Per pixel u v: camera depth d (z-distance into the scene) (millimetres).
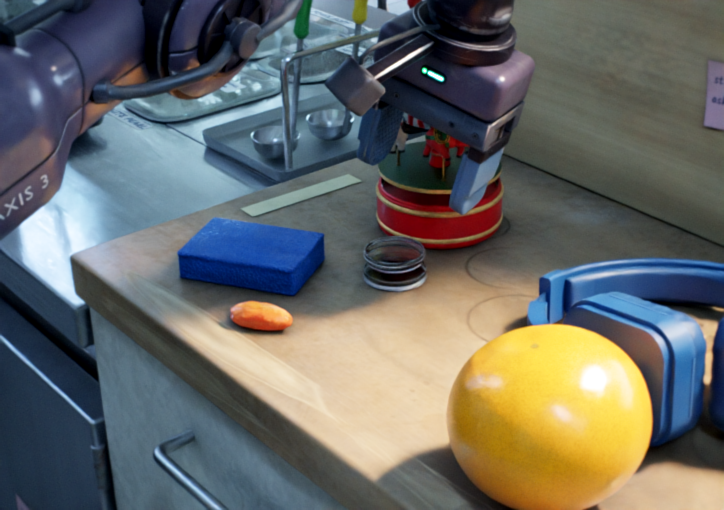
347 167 1121
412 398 800
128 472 1054
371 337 866
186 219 1034
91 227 1138
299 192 1074
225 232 962
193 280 942
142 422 996
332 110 1312
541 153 1098
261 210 1045
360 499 744
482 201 969
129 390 997
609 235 994
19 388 1188
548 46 1052
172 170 1247
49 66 489
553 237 993
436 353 846
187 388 910
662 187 1002
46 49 493
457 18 795
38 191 490
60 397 1106
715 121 939
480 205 968
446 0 795
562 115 1064
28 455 1229
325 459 762
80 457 1112
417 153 1013
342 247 985
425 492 716
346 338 865
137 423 1005
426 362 837
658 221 1014
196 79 524
